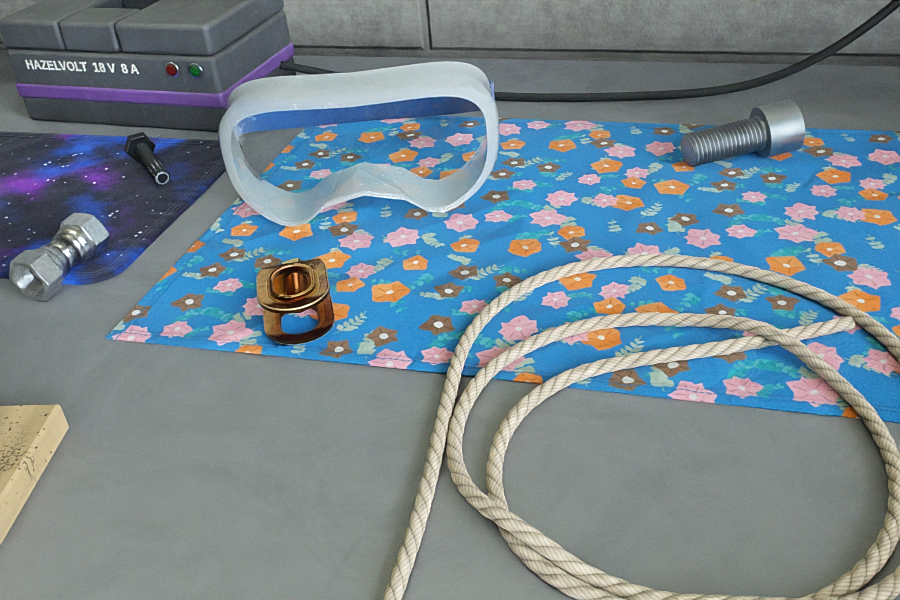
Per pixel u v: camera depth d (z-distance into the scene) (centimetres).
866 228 45.7
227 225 50.8
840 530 29.9
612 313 41.0
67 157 59.9
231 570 30.3
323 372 39.0
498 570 29.5
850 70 64.0
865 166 51.4
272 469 34.2
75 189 55.6
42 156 60.3
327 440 35.3
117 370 40.1
